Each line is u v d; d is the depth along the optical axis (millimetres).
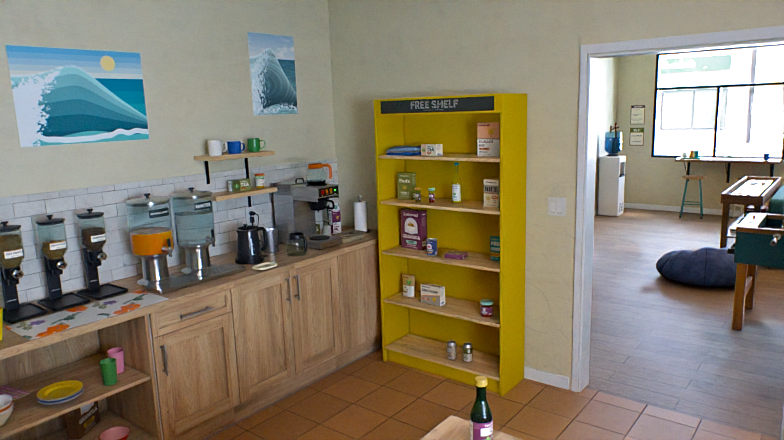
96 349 3329
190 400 3200
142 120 3450
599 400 3670
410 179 4116
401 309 4450
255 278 3419
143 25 3411
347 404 3725
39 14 2978
